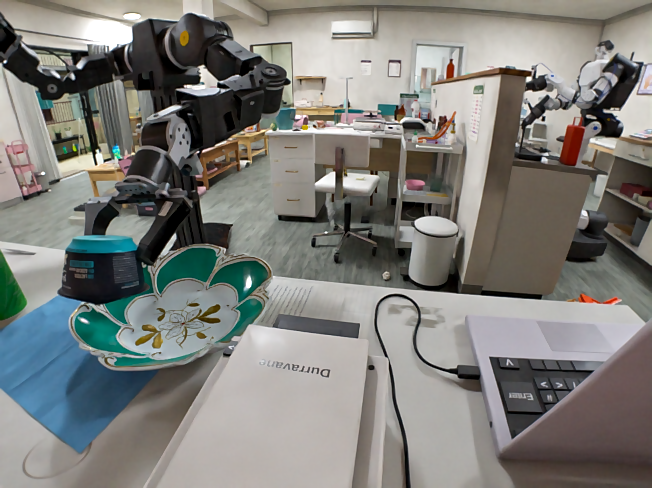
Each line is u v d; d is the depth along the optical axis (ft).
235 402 0.692
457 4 15.864
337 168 6.138
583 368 1.045
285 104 30.716
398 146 8.577
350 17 18.111
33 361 1.126
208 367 1.191
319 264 6.891
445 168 7.297
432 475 0.811
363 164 5.982
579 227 6.872
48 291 1.601
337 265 6.853
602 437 0.651
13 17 11.134
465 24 17.042
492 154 4.476
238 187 12.183
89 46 14.802
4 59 1.690
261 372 0.777
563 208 4.610
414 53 18.442
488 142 4.527
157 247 1.175
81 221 9.338
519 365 1.102
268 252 7.381
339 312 1.511
